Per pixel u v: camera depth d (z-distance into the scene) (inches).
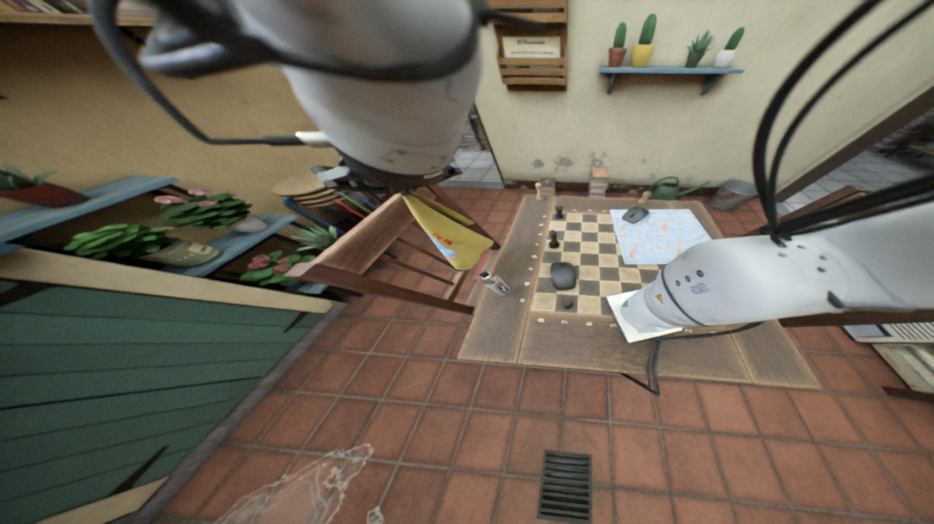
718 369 13.69
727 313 6.07
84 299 19.83
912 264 4.20
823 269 5.02
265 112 42.15
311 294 46.16
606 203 27.32
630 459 28.10
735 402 32.46
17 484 17.96
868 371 35.45
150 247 25.98
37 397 18.38
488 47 40.12
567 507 26.18
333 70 2.20
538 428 30.33
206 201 29.27
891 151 100.46
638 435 29.79
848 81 41.02
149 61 2.42
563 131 55.18
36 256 17.93
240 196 39.98
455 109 3.47
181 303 24.84
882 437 29.62
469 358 14.17
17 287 17.35
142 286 22.51
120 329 21.56
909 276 4.30
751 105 46.21
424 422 30.81
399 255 54.37
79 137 26.74
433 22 2.49
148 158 31.13
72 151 26.44
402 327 40.89
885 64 38.31
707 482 26.64
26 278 17.67
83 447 20.35
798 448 28.83
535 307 16.84
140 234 25.62
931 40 35.09
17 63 23.52
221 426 29.04
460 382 34.38
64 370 19.29
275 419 31.07
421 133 3.81
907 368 33.93
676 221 24.60
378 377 34.89
